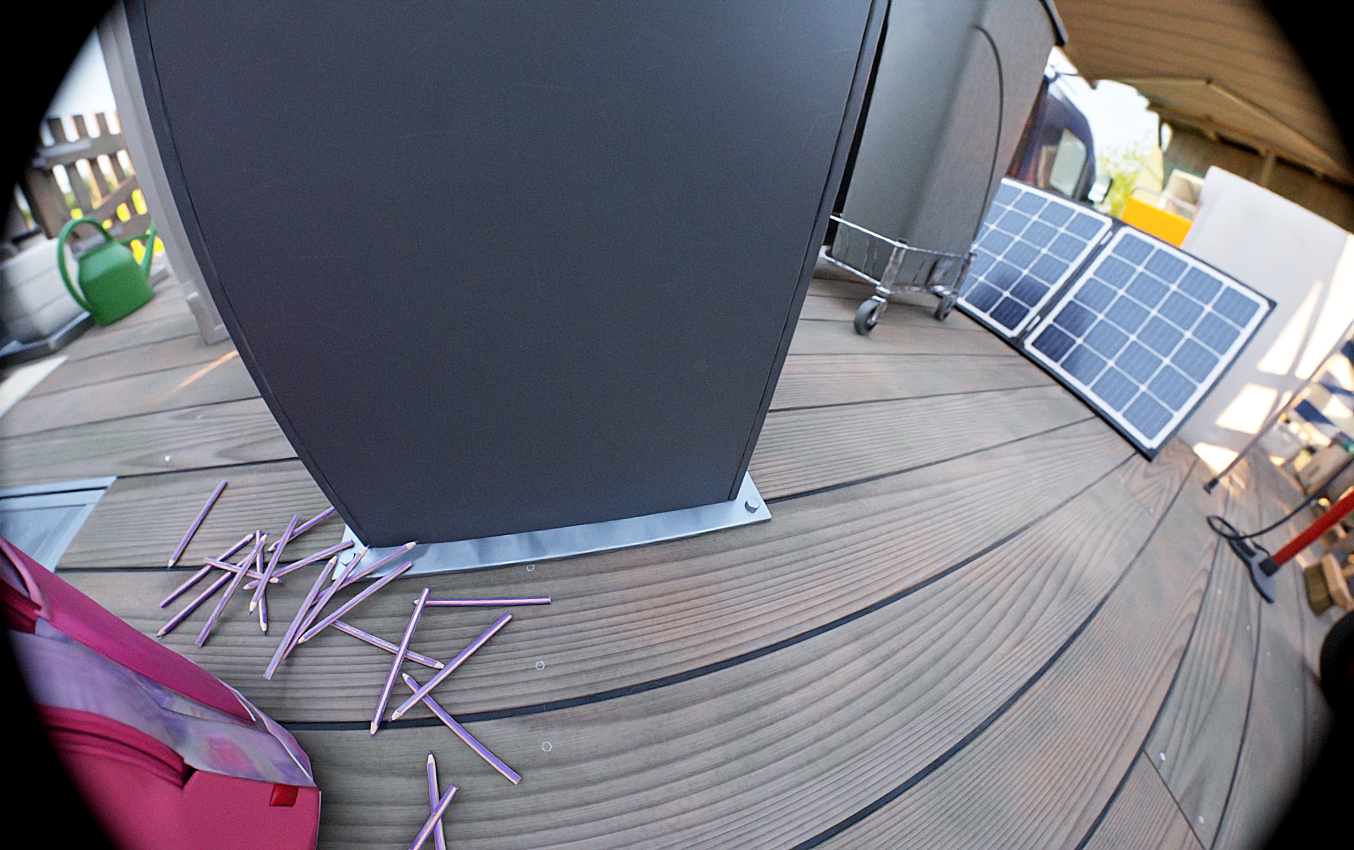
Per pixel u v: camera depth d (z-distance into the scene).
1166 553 0.425
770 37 0.144
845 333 0.826
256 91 0.086
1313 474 0.832
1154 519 0.493
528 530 0.338
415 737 0.198
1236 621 0.310
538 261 0.192
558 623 0.290
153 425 0.316
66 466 0.212
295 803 0.111
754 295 0.249
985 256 1.164
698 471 0.356
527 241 0.183
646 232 0.200
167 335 0.478
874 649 0.304
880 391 0.653
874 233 0.772
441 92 0.122
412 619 0.250
